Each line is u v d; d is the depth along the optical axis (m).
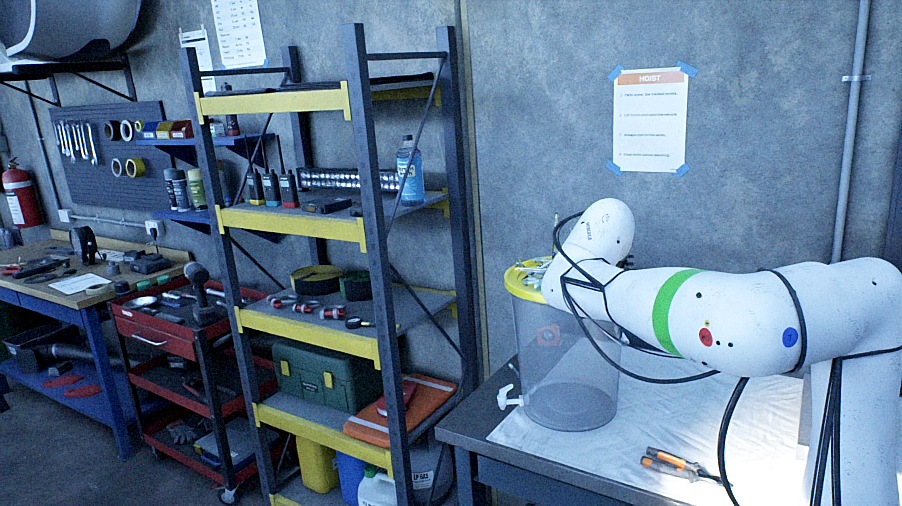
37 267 3.335
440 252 2.344
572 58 1.847
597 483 1.365
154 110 3.096
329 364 2.306
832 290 0.710
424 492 2.348
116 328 2.846
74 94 3.529
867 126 1.489
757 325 0.675
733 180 1.692
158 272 3.183
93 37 2.701
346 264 2.655
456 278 2.269
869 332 0.740
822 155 1.558
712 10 1.604
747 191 1.680
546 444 1.494
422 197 2.011
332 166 2.536
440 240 2.327
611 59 1.784
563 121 1.919
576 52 1.835
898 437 1.418
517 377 1.827
